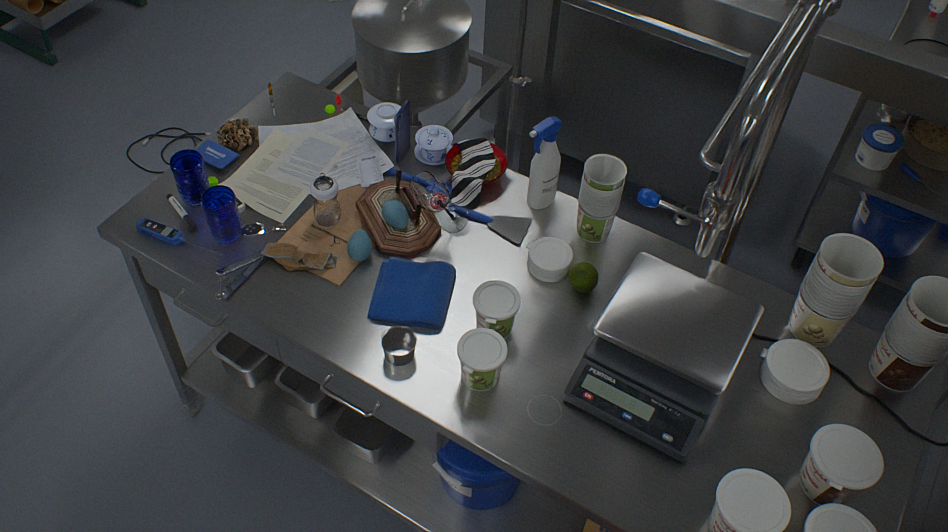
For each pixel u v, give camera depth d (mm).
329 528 2601
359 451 2470
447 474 2271
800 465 1798
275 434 2556
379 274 2094
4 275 3203
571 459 1797
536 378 1923
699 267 2142
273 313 2025
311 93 2547
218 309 2169
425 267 2088
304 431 2564
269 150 2383
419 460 2511
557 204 2272
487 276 2110
